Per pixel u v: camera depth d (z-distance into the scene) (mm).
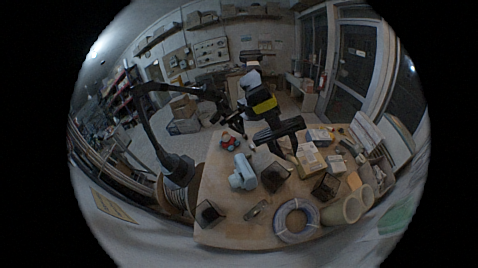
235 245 229
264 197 353
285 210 275
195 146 1642
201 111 2499
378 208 120
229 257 173
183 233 348
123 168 670
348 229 158
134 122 2879
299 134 563
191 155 1511
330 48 925
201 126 2024
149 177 1211
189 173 433
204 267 91
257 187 384
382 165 253
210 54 2193
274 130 263
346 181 321
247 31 1783
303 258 116
